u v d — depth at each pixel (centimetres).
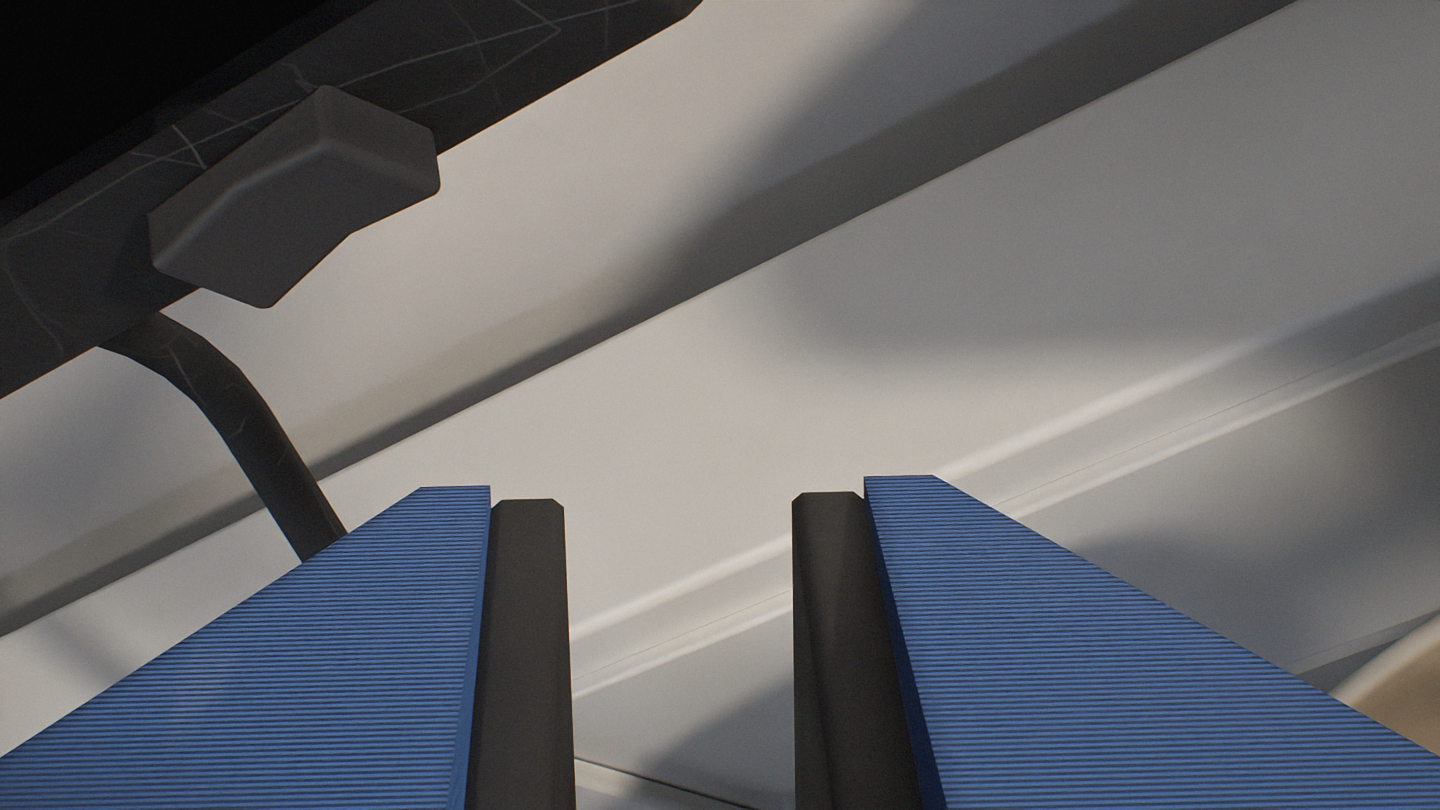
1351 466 42.4
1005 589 8.8
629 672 47.1
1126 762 7.5
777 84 46.1
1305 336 39.8
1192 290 40.9
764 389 45.5
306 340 51.8
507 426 49.0
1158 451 41.9
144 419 53.8
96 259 26.8
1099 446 42.1
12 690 55.4
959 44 45.5
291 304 50.8
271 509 36.0
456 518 9.5
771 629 45.9
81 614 54.8
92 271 26.9
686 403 46.5
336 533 36.4
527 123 46.7
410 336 51.9
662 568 45.7
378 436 54.8
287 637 8.5
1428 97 39.4
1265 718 7.8
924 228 44.5
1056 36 45.4
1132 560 44.6
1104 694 8.0
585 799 50.2
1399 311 39.4
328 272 50.0
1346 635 47.2
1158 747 7.6
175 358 34.6
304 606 8.7
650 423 46.9
